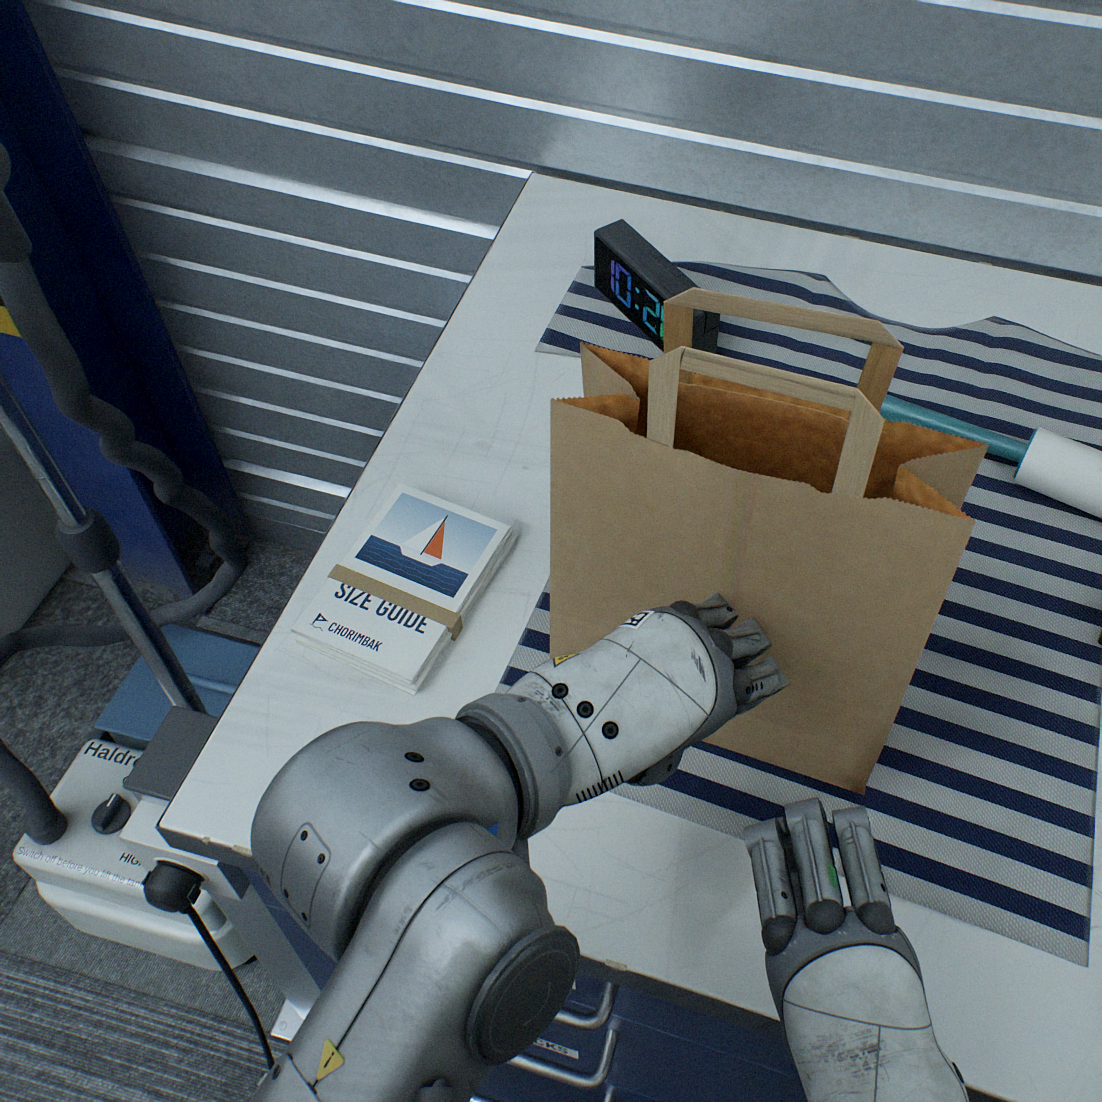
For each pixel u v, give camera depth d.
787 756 0.740
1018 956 0.687
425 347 1.424
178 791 0.735
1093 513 0.875
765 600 0.634
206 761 0.747
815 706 0.690
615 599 0.684
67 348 0.853
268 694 0.778
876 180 1.056
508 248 1.080
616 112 1.085
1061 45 0.918
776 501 0.569
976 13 0.917
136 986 1.489
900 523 0.558
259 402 1.628
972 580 0.852
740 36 0.986
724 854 0.717
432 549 0.835
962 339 1.015
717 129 1.067
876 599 0.604
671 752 0.544
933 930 0.694
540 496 0.892
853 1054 0.509
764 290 1.049
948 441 0.581
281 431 1.662
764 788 0.742
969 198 1.044
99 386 1.562
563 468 0.617
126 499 1.602
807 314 0.542
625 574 0.663
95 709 1.724
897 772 0.753
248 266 1.402
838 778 0.738
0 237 0.786
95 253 1.449
